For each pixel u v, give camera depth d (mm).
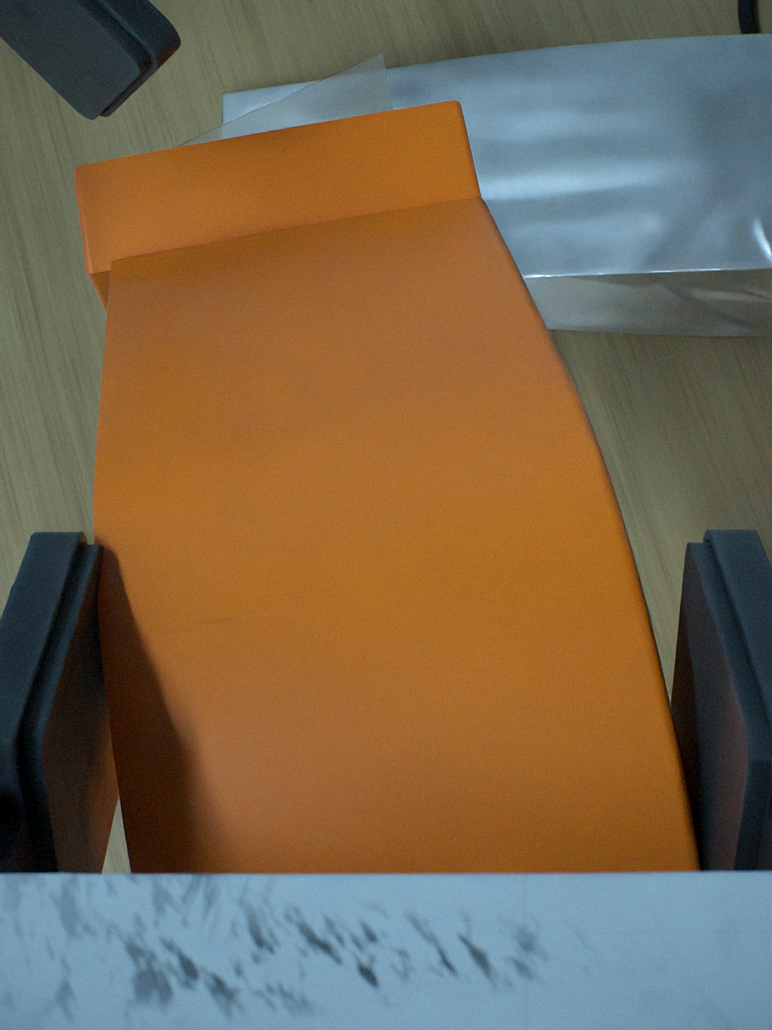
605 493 176
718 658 159
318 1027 96
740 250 489
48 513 526
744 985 99
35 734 145
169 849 162
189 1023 97
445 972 100
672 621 521
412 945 103
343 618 169
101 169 250
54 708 150
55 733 151
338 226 241
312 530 176
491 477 179
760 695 149
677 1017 97
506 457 180
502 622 168
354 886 108
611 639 167
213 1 579
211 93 568
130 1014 97
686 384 543
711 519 530
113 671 168
